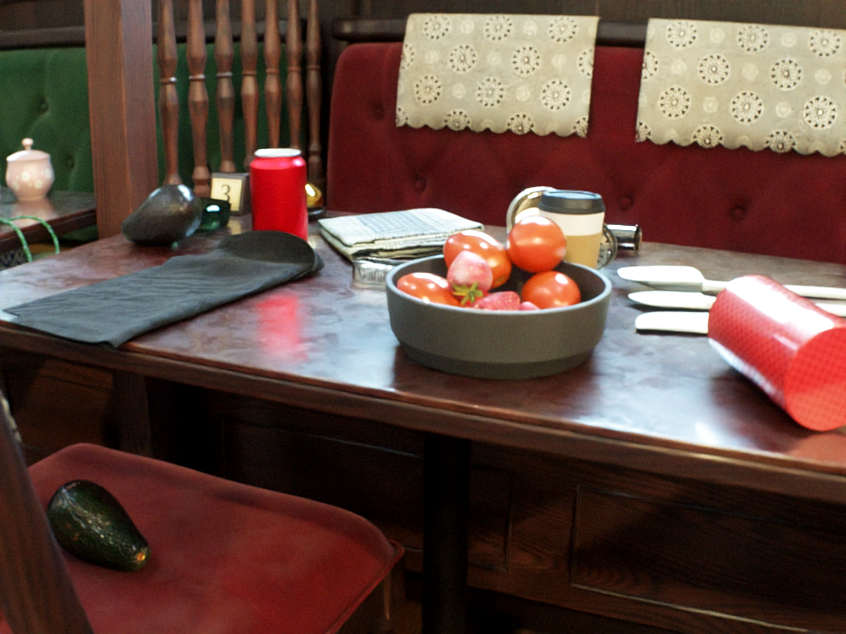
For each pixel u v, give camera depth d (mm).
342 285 964
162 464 1075
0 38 2097
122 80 1232
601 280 776
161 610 788
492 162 1642
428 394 681
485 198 1654
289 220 1047
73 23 2093
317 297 921
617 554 1283
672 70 1486
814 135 1407
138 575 842
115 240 1167
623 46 1563
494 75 1616
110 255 1089
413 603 1488
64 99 2008
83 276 996
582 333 709
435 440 1010
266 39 1612
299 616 837
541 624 1404
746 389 691
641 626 1334
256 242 1059
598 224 874
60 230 1329
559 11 1644
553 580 1337
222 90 1502
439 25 1660
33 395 1685
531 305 710
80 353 813
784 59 1418
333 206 1786
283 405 1444
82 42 1998
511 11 1679
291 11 1665
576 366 739
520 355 693
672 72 1486
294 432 1444
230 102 1511
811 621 1190
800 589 1185
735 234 1493
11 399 1717
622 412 650
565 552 1316
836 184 1411
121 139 1260
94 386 1603
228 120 1521
